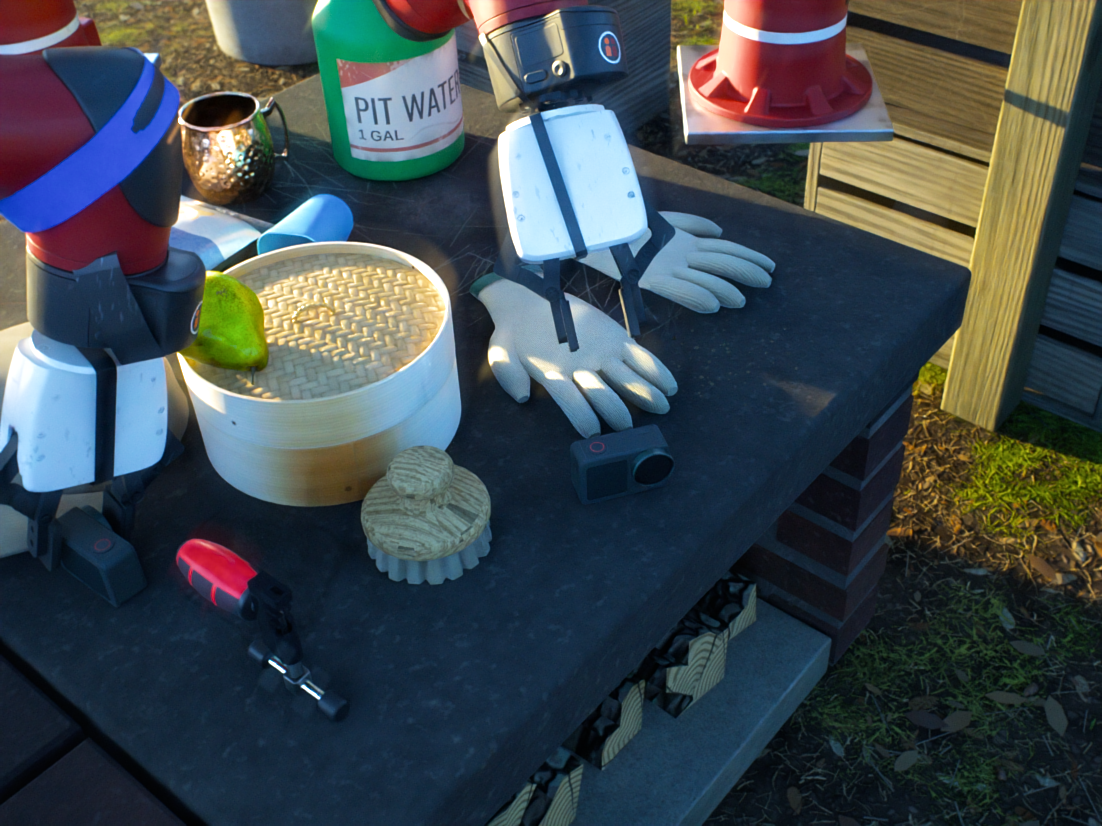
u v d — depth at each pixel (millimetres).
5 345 966
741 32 1379
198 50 2816
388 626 870
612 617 872
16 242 1267
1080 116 1480
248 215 1297
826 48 1376
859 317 1135
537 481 979
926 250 1787
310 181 1348
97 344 793
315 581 904
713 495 962
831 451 1074
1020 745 1367
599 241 929
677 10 2924
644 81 2437
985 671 1445
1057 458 1718
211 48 2823
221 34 2760
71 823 762
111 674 844
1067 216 1621
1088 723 1387
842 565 1350
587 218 926
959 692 1423
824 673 1442
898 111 1711
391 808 760
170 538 941
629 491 962
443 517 893
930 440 1752
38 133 709
